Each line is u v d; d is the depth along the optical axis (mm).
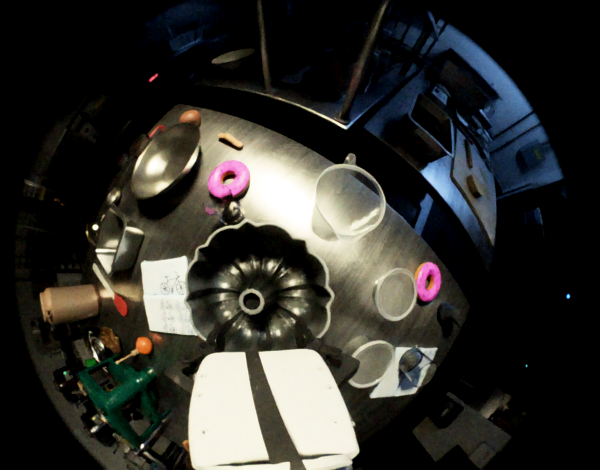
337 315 349
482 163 343
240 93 351
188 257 345
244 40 589
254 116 458
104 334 270
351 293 351
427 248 362
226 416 53
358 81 186
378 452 1116
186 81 832
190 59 589
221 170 323
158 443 593
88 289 277
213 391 69
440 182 332
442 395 971
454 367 1206
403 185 996
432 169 333
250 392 73
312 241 354
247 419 54
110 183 990
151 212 347
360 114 334
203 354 113
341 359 128
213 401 62
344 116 307
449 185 333
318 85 337
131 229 278
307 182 359
